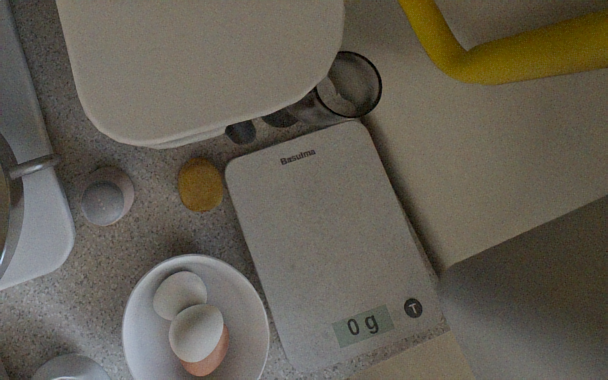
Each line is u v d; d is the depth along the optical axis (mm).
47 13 655
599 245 219
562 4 309
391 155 604
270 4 341
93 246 589
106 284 580
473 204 479
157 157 611
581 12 299
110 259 586
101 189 500
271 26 338
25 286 580
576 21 260
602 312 178
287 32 337
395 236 571
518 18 346
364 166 589
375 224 574
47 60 640
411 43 477
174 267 559
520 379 205
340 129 599
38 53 643
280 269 565
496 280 226
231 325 555
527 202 406
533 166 385
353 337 548
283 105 327
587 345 171
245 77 330
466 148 457
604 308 180
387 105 567
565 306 190
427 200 561
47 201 567
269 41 335
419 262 565
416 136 532
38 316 573
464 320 234
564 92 332
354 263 565
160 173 607
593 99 314
